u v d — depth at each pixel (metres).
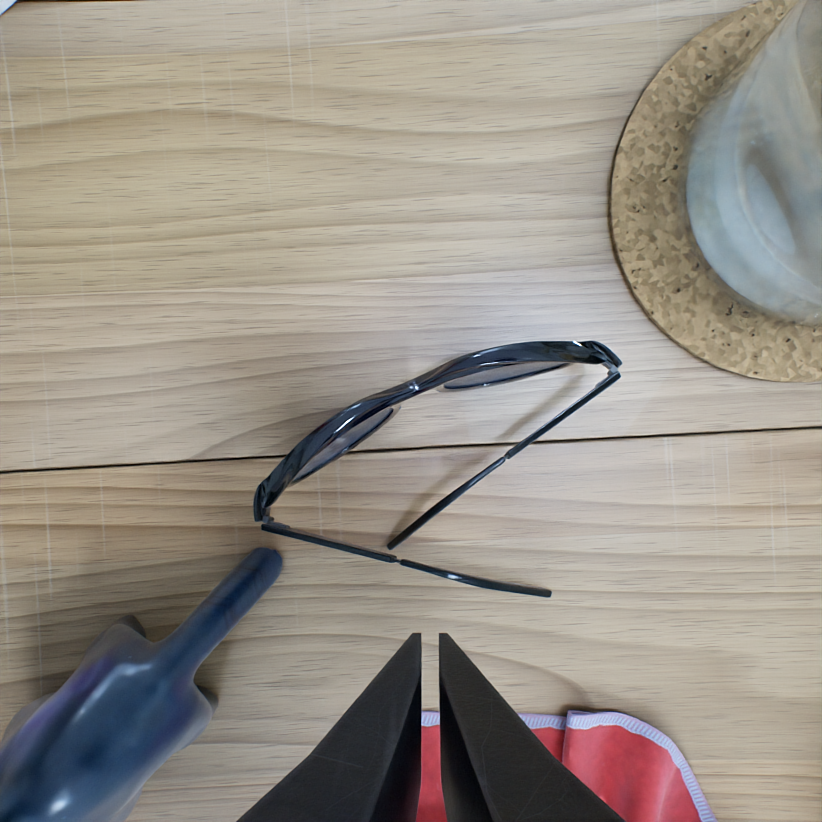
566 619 0.279
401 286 0.277
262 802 0.074
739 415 0.276
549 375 0.276
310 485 0.279
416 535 0.279
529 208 0.275
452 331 0.277
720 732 0.279
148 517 0.281
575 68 0.273
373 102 0.275
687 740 0.279
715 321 0.268
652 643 0.278
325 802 0.074
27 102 0.277
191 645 0.235
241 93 0.276
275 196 0.277
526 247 0.275
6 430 0.281
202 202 0.277
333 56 0.275
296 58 0.275
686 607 0.278
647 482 0.277
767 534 0.277
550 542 0.278
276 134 0.276
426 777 0.280
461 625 0.280
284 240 0.277
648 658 0.279
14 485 0.281
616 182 0.268
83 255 0.279
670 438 0.276
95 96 0.277
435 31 0.274
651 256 0.268
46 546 0.282
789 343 0.268
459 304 0.276
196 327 0.278
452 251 0.276
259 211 0.277
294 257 0.277
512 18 0.273
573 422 0.277
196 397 0.279
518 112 0.274
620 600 0.278
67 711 0.213
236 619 0.253
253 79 0.276
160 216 0.278
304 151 0.276
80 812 0.208
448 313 0.277
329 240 0.277
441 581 0.279
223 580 0.261
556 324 0.276
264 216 0.277
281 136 0.276
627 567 0.278
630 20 0.273
